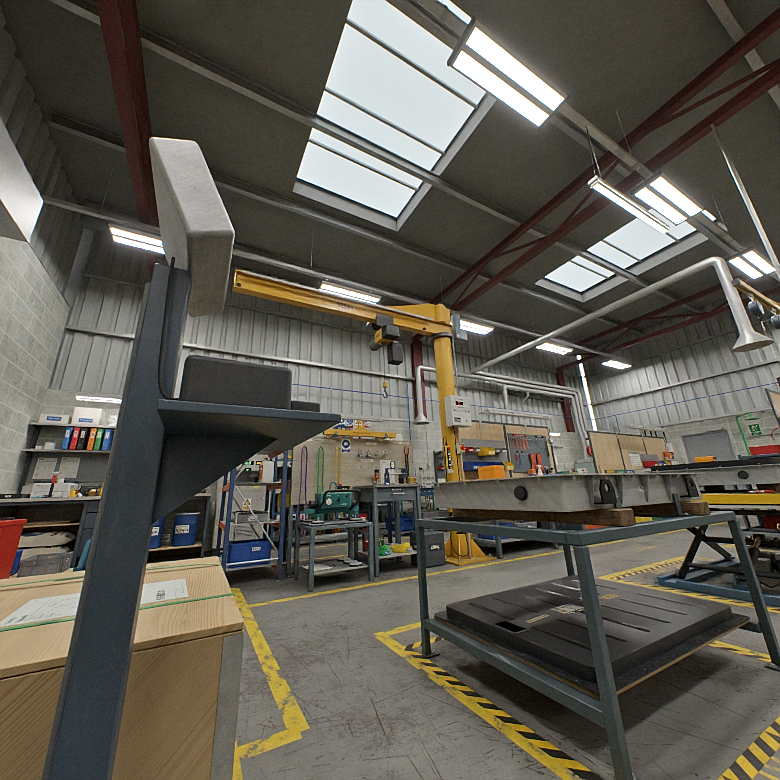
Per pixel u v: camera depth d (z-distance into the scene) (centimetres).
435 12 281.4
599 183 338.1
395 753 109.5
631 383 1106.3
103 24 286.7
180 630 54.6
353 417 694.3
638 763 102.2
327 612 243.4
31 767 42.9
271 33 364.4
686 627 140.0
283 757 109.5
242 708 135.8
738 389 878.1
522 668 125.1
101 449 497.6
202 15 349.0
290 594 291.4
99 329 568.0
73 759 34.4
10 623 60.3
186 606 66.8
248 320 705.3
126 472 42.9
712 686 139.2
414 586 302.4
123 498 42.0
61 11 342.6
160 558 498.0
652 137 488.3
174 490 46.5
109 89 408.7
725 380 902.3
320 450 409.7
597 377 1205.2
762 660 157.8
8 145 274.9
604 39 379.1
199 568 103.3
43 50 371.5
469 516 194.0
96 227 612.3
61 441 504.1
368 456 431.5
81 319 567.7
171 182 46.1
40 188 448.6
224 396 42.6
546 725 119.9
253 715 131.2
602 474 134.4
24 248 409.0
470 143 487.6
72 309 569.4
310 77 404.0
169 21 352.5
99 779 34.8
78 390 542.6
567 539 114.8
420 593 181.5
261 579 348.4
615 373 1149.9
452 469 423.2
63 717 34.9
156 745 48.6
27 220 313.8
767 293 748.2
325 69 396.9
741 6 356.6
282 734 120.0
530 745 110.8
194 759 50.1
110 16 282.1
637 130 454.1
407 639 194.0
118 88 331.3
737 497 241.9
